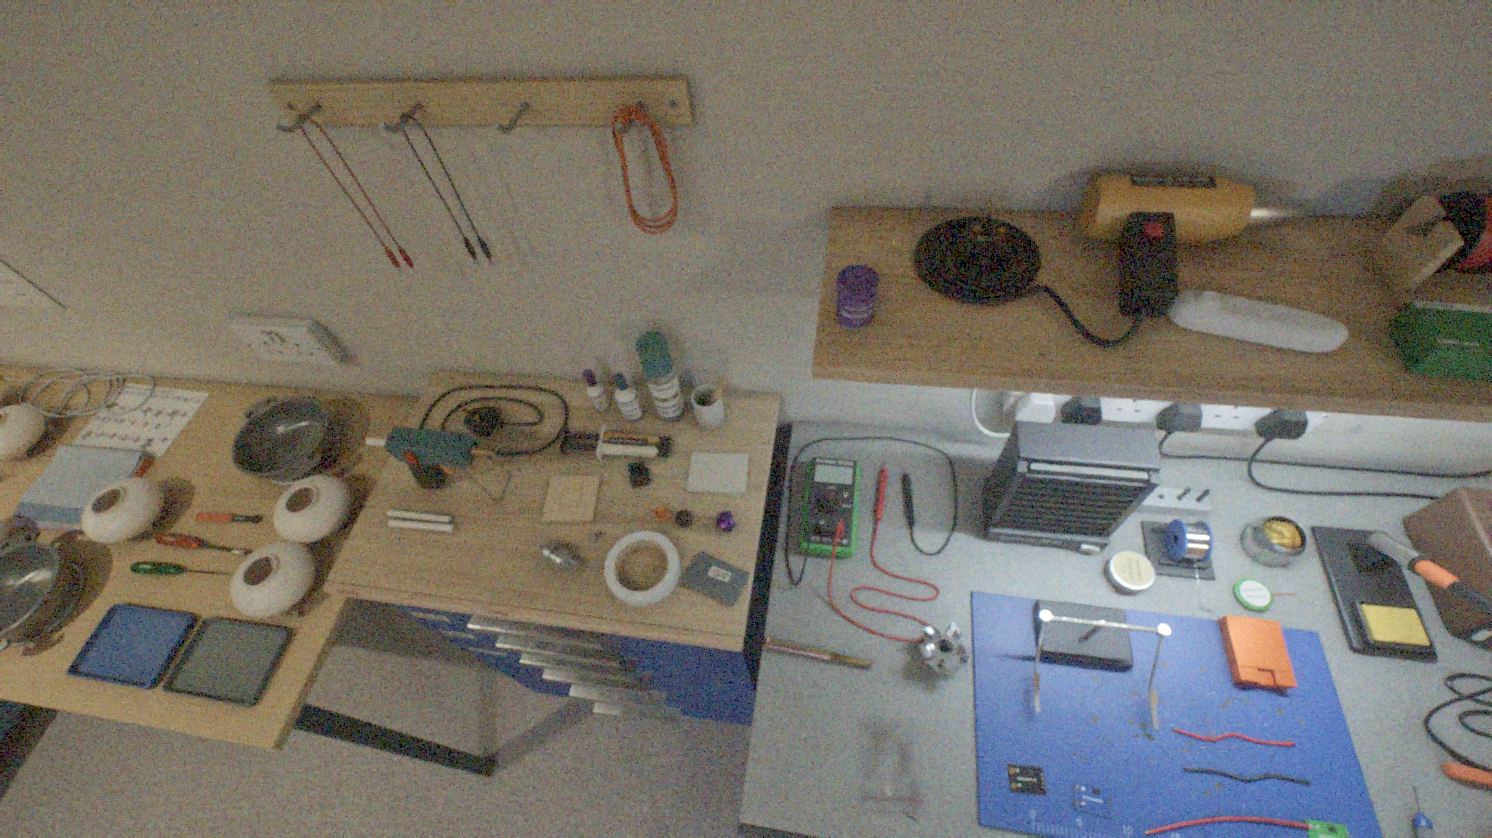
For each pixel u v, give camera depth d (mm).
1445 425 838
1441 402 505
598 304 901
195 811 1556
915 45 556
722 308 868
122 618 1003
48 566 1060
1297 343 534
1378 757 734
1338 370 529
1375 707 761
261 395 1237
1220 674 793
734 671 1031
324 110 692
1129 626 764
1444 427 841
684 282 839
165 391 1267
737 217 738
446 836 1476
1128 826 718
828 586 885
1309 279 584
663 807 1465
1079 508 832
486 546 912
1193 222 584
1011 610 859
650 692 1289
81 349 1249
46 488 1144
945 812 745
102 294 1077
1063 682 805
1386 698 765
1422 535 837
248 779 1585
